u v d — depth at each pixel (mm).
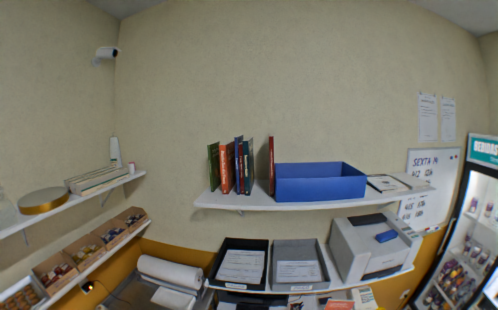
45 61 438
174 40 853
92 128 812
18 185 338
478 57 412
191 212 979
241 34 793
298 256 798
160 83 901
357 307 648
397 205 763
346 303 624
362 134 761
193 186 950
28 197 339
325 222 853
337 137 787
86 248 561
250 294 801
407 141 710
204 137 899
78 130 711
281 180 585
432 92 627
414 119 684
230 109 857
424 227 722
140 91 931
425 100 648
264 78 809
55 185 548
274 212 893
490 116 446
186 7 812
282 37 762
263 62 798
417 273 766
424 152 682
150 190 1011
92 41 707
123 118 978
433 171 677
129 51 911
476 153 463
